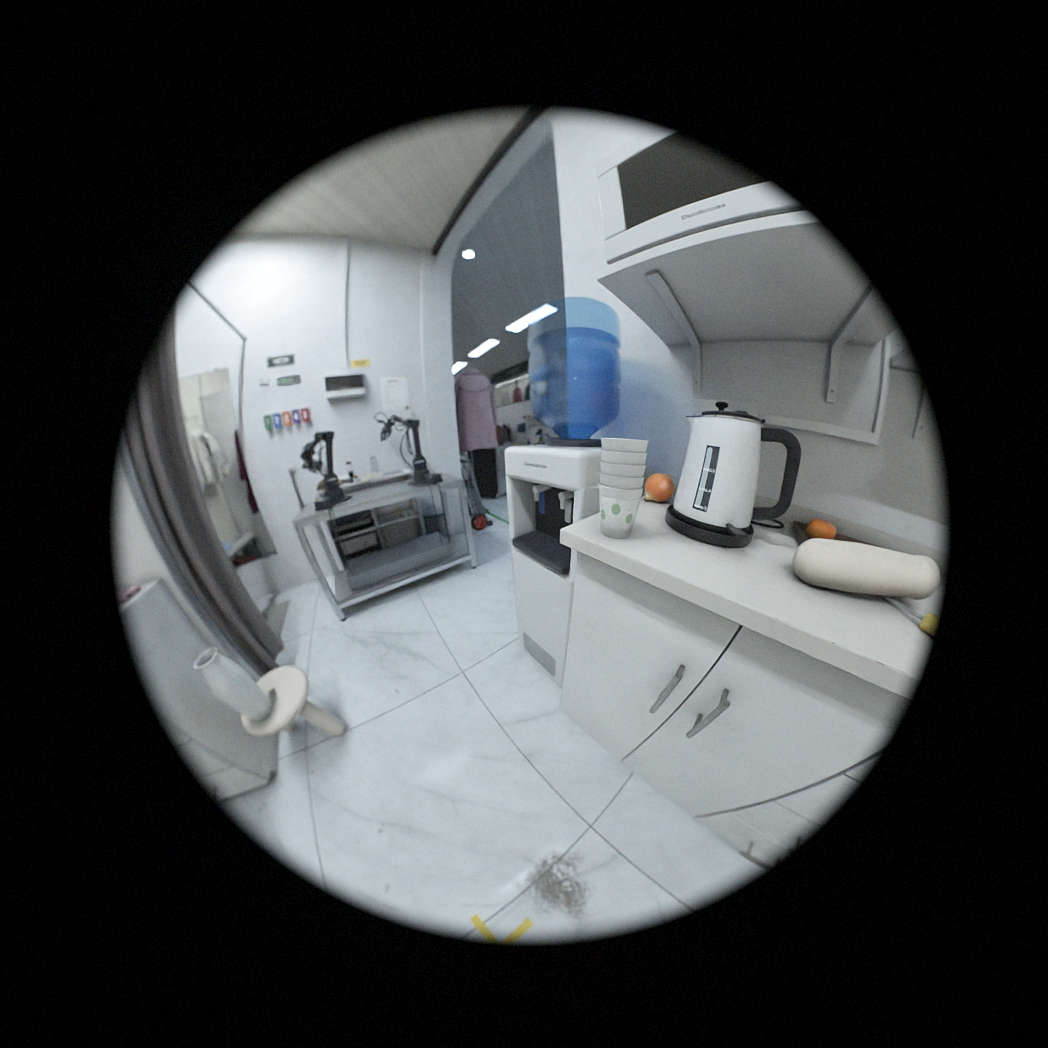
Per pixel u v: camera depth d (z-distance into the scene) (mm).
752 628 176
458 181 565
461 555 1669
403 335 1429
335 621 1125
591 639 456
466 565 1804
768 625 161
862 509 226
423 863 234
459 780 489
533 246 1468
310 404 1168
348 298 1022
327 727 495
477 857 273
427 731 642
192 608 294
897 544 159
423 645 1049
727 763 224
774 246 85
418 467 1441
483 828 354
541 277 2024
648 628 332
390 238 919
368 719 638
